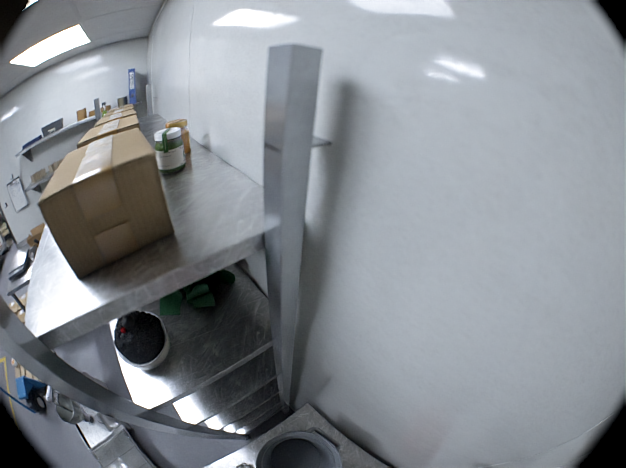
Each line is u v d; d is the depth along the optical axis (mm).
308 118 193
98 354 1185
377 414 393
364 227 250
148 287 190
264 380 618
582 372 64
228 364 401
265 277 527
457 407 213
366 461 505
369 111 193
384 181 210
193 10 382
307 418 668
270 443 425
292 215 247
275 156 206
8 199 604
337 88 207
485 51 96
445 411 233
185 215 289
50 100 723
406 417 314
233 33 294
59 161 1012
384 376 319
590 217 72
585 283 79
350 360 381
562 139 78
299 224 264
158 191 215
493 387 164
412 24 124
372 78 175
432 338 223
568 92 59
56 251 178
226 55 333
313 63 163
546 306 113
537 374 116
